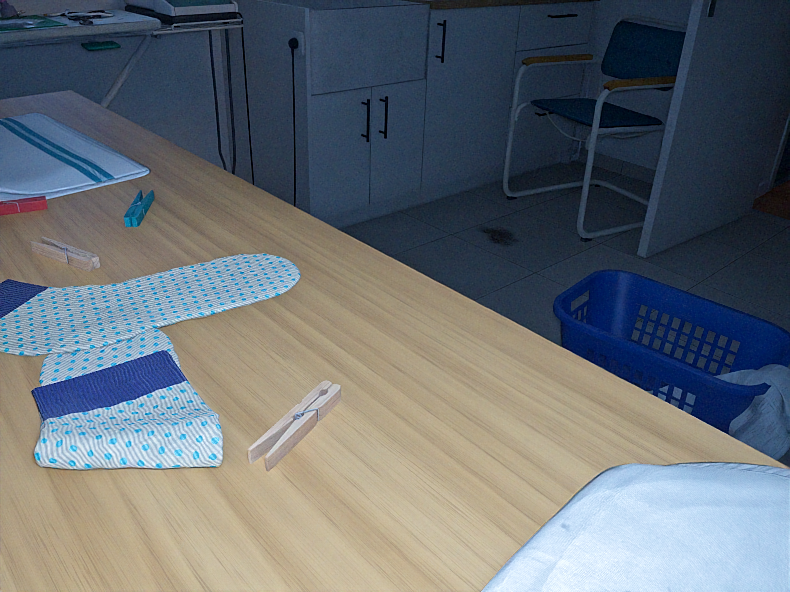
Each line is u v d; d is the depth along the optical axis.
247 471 0.345
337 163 2.633
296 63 2.379
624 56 2.937
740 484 0.281
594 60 3.072
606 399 0.409
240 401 0.396
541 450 0.367
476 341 0.462
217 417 0.354
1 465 0.341
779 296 2.462
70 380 0.396
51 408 0.371
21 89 2.311
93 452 0.333
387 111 2.642
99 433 0.340
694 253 2.771
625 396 0.412
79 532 0.306
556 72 3.344
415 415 0.390
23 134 0.826
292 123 2.515
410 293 0.518
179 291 0.502
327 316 0.484
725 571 0.238
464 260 2.635
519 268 2.589
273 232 0.610
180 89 2.705
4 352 0.427
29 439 0.359
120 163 0.738
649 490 0.263
